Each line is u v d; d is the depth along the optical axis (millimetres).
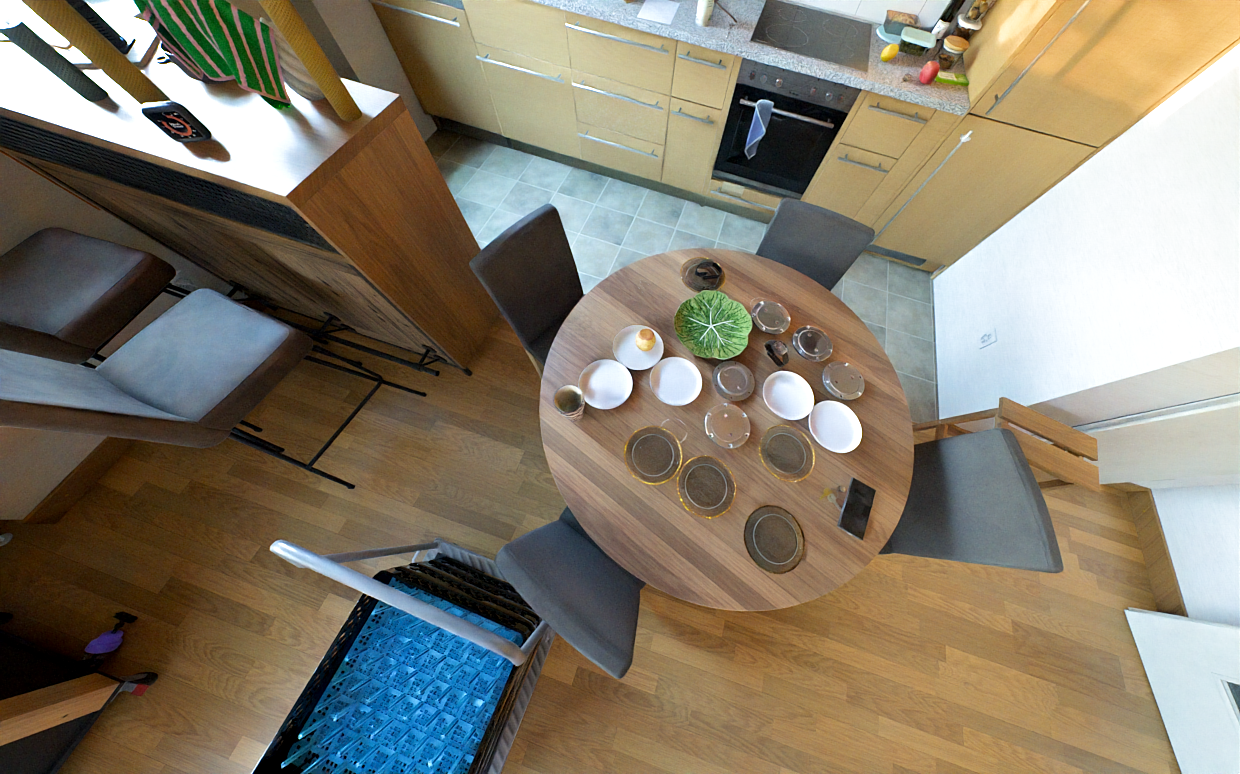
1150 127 1323
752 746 1261
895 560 1556
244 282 1516
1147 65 1239
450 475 1554
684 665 1342
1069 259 1461
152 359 965
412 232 1117
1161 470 1502
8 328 909
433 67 2054
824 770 1250
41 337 960
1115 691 1419
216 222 1022
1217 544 1464
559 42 1741
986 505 907
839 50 1561
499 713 904
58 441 1318
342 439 1580
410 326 1330
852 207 2014
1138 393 1200
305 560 642
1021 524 836
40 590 1282
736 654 1369
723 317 1083
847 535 859
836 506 884
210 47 754
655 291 1116
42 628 1240
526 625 980
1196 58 1194
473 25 1794
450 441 1614
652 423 937
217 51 762
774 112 1678
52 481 1334
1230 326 972
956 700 1365
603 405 939
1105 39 1218
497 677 958
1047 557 786
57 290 1026
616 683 1304
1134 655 1477
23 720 932
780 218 1235
